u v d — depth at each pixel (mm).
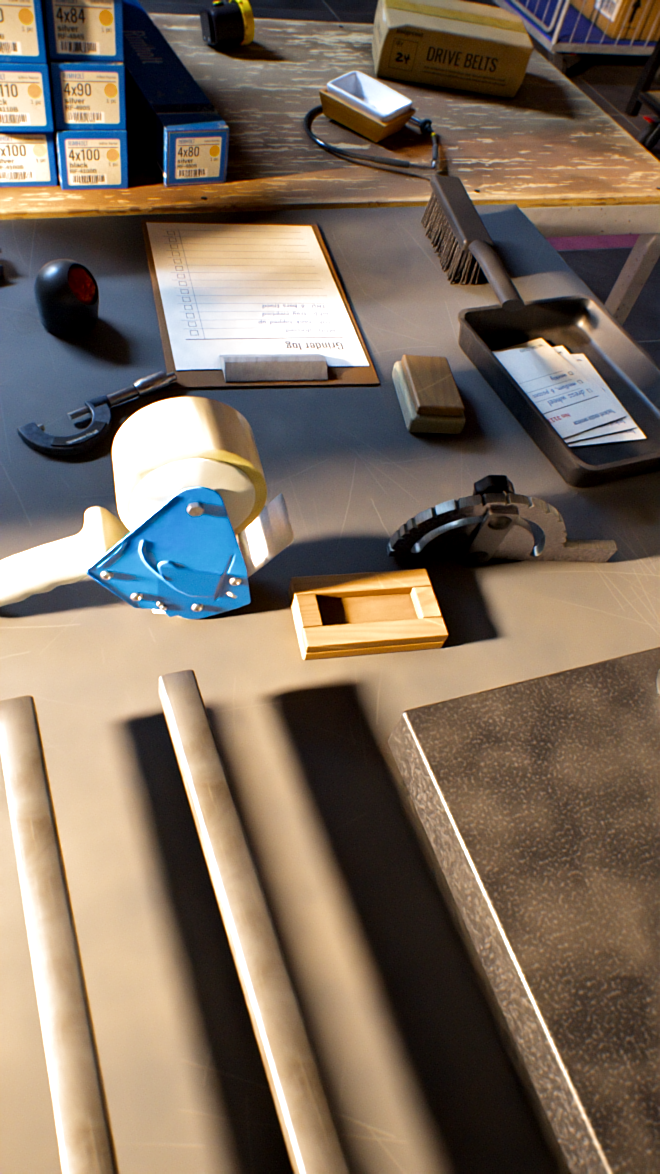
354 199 1149
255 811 581
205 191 1101
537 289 1061
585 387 934
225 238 1012
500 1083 501
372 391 882
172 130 1036
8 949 504
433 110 1376
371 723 638
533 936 496
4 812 554
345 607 687
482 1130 484
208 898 541
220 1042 491
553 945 495
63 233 973
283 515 636
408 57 1392
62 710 605
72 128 994
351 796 599
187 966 514
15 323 861
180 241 993
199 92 1112
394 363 918
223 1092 476
